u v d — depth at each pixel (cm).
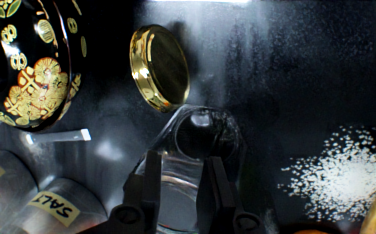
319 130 21.7
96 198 32.7
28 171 35.8
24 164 36.0
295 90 21.3
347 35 18.5
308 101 21.2
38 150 33.5
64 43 17.1
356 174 21.8
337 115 20.8
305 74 20.6
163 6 22.1
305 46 19.9
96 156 30.1
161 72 18.8
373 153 20.7
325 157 22.3
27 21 15.3
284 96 21.7
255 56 21.3
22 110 17.4
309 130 22.0
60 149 31.8
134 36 18.5
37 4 15.6
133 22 23.4
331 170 22.4
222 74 22.7
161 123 26.0
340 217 23.8
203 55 22.6
